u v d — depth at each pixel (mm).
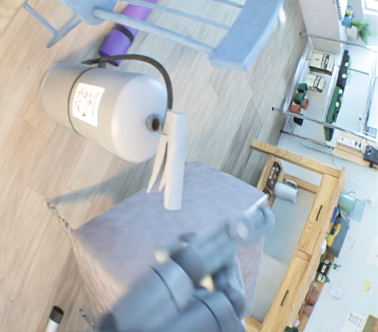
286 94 2833
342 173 1916
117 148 709
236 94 2128
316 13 2629
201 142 1945
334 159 2546
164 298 142
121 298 145
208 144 2010
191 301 149
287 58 2680
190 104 1773
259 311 2366
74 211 1325
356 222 2214
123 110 679
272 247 2552
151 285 147
